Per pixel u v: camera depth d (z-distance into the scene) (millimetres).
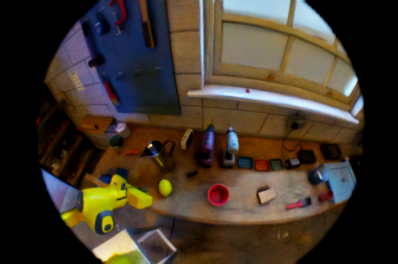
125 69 573
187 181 654
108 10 291
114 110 895
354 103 460
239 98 602
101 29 337
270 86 632
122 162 732
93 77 636
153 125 969
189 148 817
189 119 849
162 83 631
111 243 412
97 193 250
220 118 795
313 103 582
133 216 1116
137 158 760
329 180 495
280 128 765
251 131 842
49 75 578
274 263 638
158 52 492
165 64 540
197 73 580
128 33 409
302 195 519
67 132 1289
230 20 420
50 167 887
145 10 306
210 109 750
